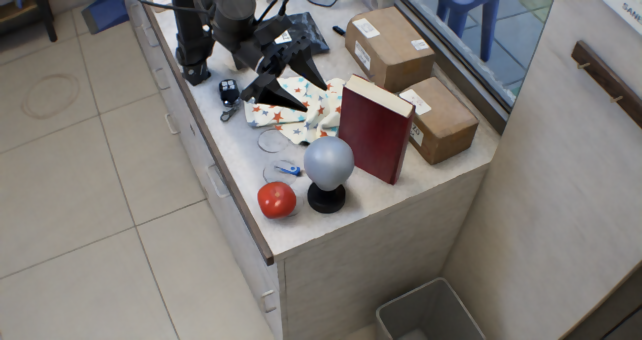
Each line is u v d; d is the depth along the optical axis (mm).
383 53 1272
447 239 1464
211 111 1282
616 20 748
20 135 2151
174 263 1834
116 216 1934
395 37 1308
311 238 1089
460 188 1247
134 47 2486
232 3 829
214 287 1788
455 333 1525
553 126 980
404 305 1516
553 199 1051
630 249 882
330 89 1318
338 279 1307
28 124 2188
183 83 1336
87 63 2419
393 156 1098
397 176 1156
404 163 1207
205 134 1239
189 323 1707
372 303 1572
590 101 867
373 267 1355
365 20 1343
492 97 1268
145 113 2236
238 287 1792
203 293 1773
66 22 2609
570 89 903
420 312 1626
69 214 1929
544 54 932
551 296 1158
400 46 1289
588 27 809
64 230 1887
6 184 1996
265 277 1307
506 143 1137
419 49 1285
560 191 1023
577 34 838
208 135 1238
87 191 1994
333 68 1380
